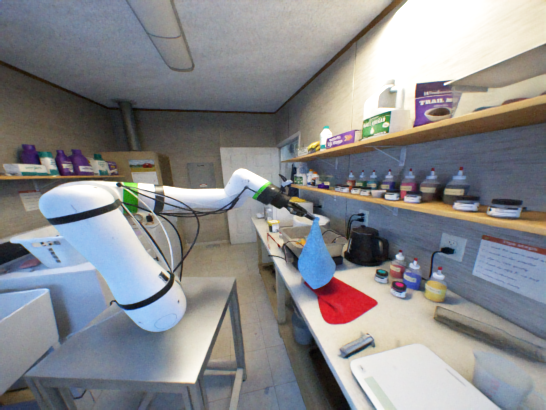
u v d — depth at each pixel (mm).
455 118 444
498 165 556
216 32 995
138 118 2478
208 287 821
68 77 1509
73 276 925
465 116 426
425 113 580
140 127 2507
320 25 955
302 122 1870
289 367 1097
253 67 1390
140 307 417
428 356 444
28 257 1105
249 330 1365
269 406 917
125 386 465
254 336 1314
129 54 1191
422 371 412
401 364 428
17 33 977
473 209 499
